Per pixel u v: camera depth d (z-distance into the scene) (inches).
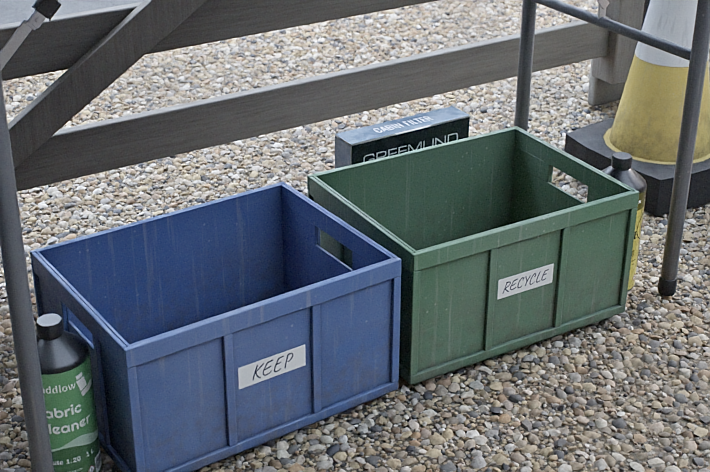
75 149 79.36
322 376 64.20
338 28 127.73
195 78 113.83
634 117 90.23
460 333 68.81
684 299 77.97
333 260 69.22
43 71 76.09
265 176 94.62
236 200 70.65
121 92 110.85
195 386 59.46
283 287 75.24
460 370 70.39
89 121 104.14
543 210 79.48
